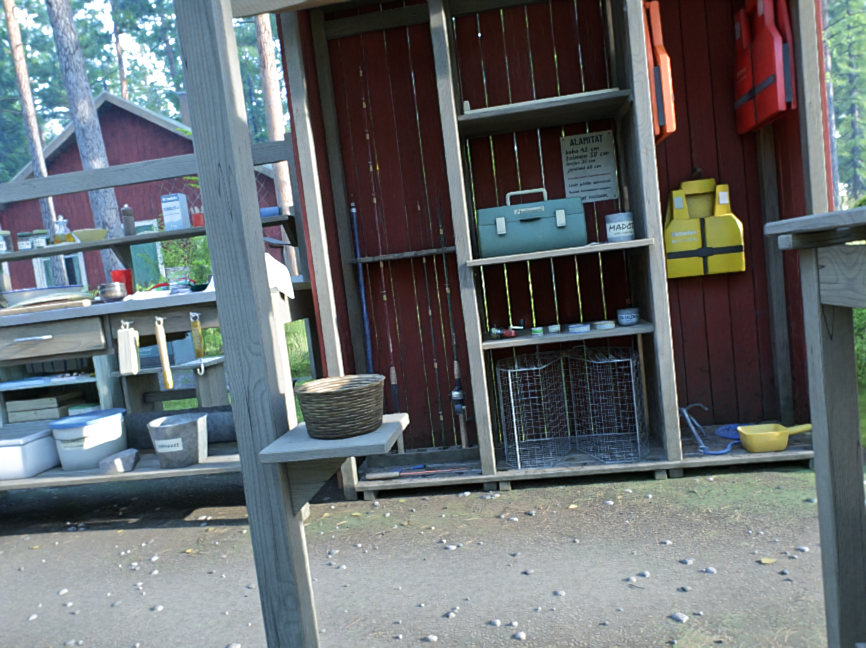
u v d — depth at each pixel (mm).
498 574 1739
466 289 2337
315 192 2375
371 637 1503
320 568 1906
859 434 961
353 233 2680
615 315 2715
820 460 995
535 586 1649
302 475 1231
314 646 1281
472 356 2358
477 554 1877
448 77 2272
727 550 1719
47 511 2815
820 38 2106
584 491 2281
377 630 1531
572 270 2720
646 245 2253
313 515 2367
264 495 1215
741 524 1866
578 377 2760
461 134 2528
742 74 2438
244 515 2458
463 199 2306
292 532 1231
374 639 1494
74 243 2877
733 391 2682
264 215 2752
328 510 2401
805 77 2121
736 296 2643
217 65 1146
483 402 2369
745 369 2667
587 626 1442
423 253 2610
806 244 947
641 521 1971
